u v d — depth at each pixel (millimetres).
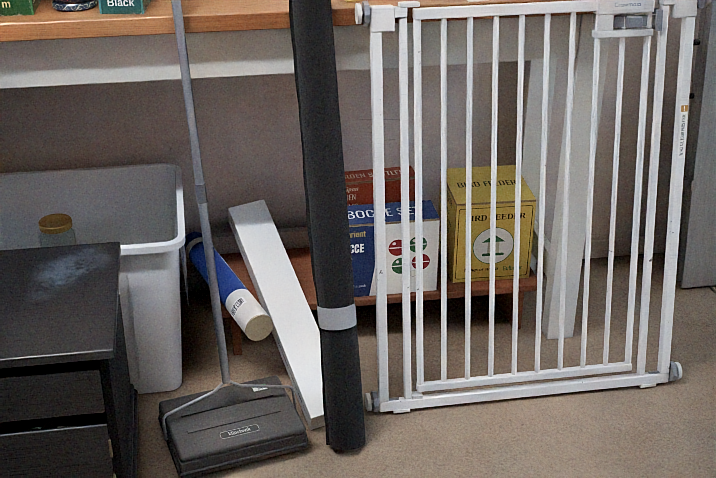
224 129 2720
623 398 2529
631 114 2894
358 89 2728
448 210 2699
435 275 2656
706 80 2725
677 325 2799
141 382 2508
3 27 2098
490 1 2242
